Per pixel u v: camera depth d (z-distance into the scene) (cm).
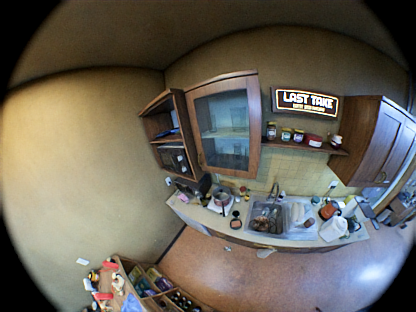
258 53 33.7
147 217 76.0
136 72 45.6
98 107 28.4
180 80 71.5
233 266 68.7
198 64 55.9
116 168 50.7
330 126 29.4
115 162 49.8
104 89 27.4
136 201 67.0
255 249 85.3
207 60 51.2
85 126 22.6
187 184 97.9
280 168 72.0
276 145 49.3
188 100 47.9
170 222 108.6
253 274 50.9
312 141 36.4
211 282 49.3
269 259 63.5
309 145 39.2
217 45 39.7
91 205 25.2
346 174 19.5
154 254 69.6
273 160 72.4
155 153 87.8
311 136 36.5
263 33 20.8
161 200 97.8
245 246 87.7
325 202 46.3
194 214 85.3
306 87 30.9
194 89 42.5
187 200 94.4
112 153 46.9
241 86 32.4
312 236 30.1
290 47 19.4
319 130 38.9
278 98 42.8
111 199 43.3
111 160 46.4
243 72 27.6
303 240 32.3
